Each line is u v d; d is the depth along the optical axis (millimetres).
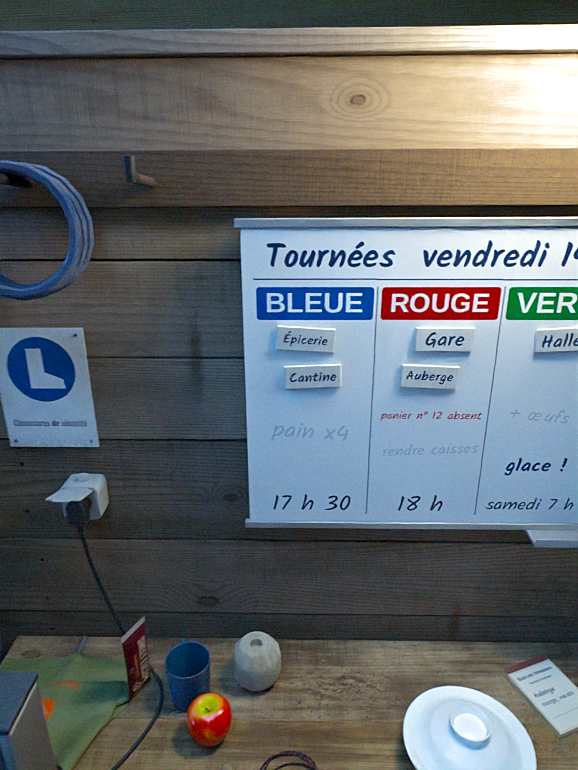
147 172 814
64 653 1122
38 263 889
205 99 800
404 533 1060
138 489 1038
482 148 793
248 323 870
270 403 918
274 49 763
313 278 842
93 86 797
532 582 1094
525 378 892
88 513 985
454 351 879
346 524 996
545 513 983
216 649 1129
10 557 1100
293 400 915
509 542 1066
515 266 829
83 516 973
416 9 2863
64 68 790
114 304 911
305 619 1142
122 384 961
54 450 1012
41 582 1121
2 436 1003
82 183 822
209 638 1156
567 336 860
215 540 1076
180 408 975
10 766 623
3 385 963
